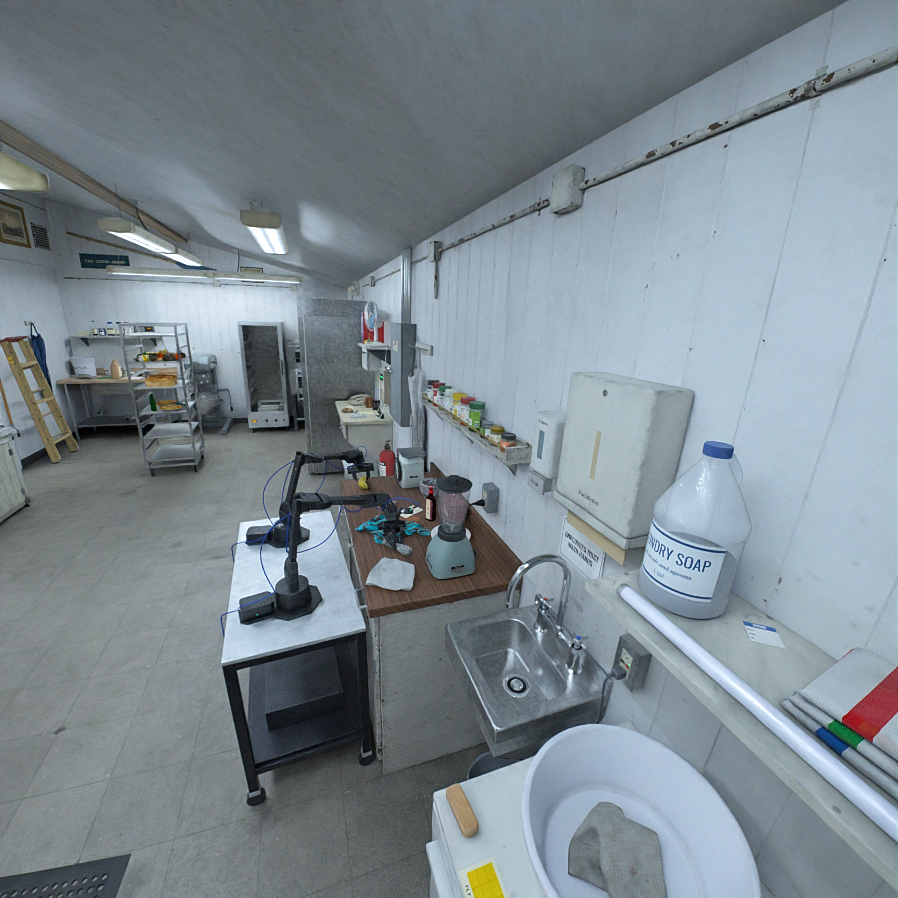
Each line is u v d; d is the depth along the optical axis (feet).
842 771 1.347
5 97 5.675
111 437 19.096
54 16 3.379
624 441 2.799
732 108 2.246
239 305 20.707
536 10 2.247
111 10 3.143
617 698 3.556
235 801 4.975
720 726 2.603
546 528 4.511
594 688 3.676
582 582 3.948
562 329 3.979
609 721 3.676
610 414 2.912
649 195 2.864
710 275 2.479
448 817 2.647
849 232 1.799
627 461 2.784
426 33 2.647
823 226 1.894
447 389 6.611
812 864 2.076
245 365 19.494
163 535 10.964
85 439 18.638
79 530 10.962
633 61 2.416
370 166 5.133
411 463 7.594
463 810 2.598
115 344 19.383
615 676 3.218
